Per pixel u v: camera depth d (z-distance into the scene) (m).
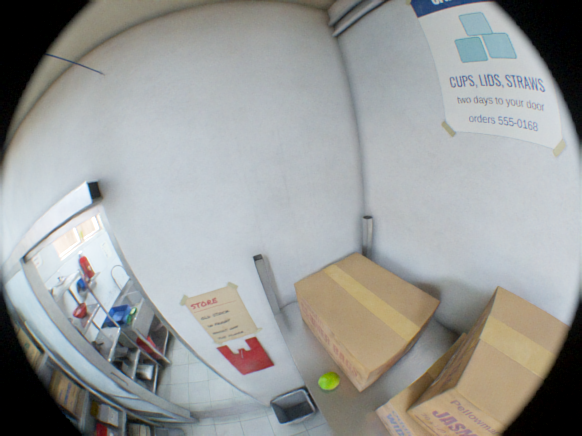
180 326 0.527
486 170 0.206
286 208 0.550
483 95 0.140
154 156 0.360
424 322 0.275
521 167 0.119
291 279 0.642
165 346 1.607
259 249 0.557
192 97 0.349
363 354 0.261
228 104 0.394
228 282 0.548
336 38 0.411
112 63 0.182
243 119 0.423
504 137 0.138
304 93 0.455
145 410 0.544
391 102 0.381
